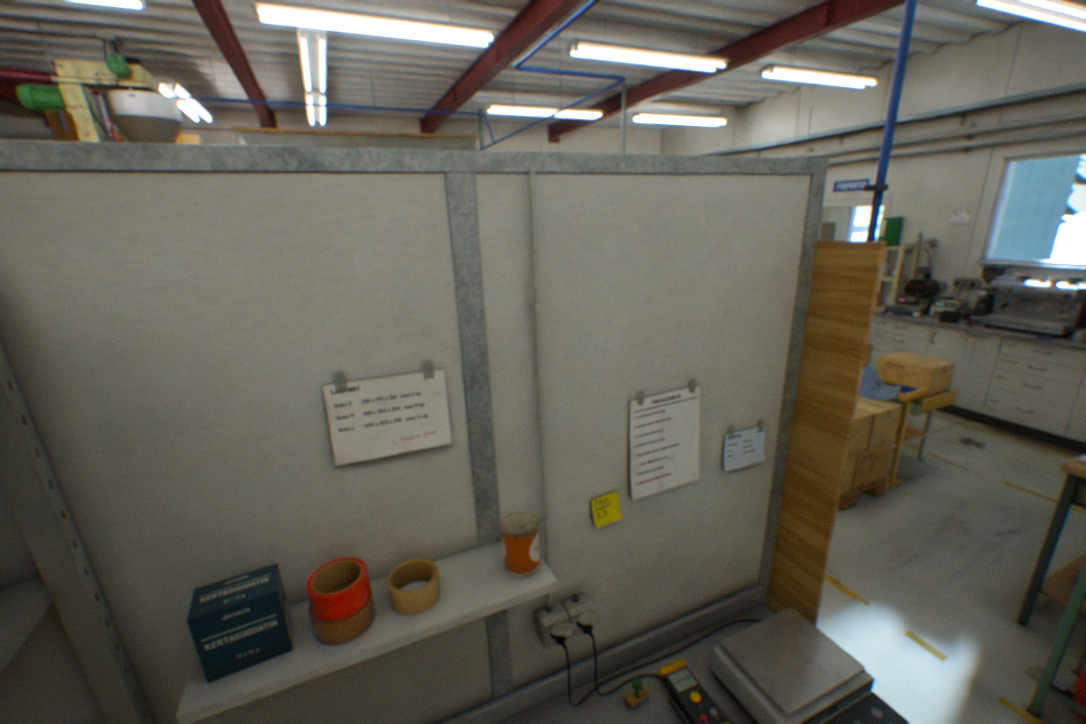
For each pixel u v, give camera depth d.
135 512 0.755
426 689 1.089
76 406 0.688
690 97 6.683
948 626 2.413
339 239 0.769
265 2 2.885
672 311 1.084
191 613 0.720
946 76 4.892
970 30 4.516
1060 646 1.870
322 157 0.726
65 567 0.697
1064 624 1.848
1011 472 3.769
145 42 4.099
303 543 0.880
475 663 1.128
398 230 0.801
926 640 2.340
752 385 1.260
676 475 1.214
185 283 0.702
